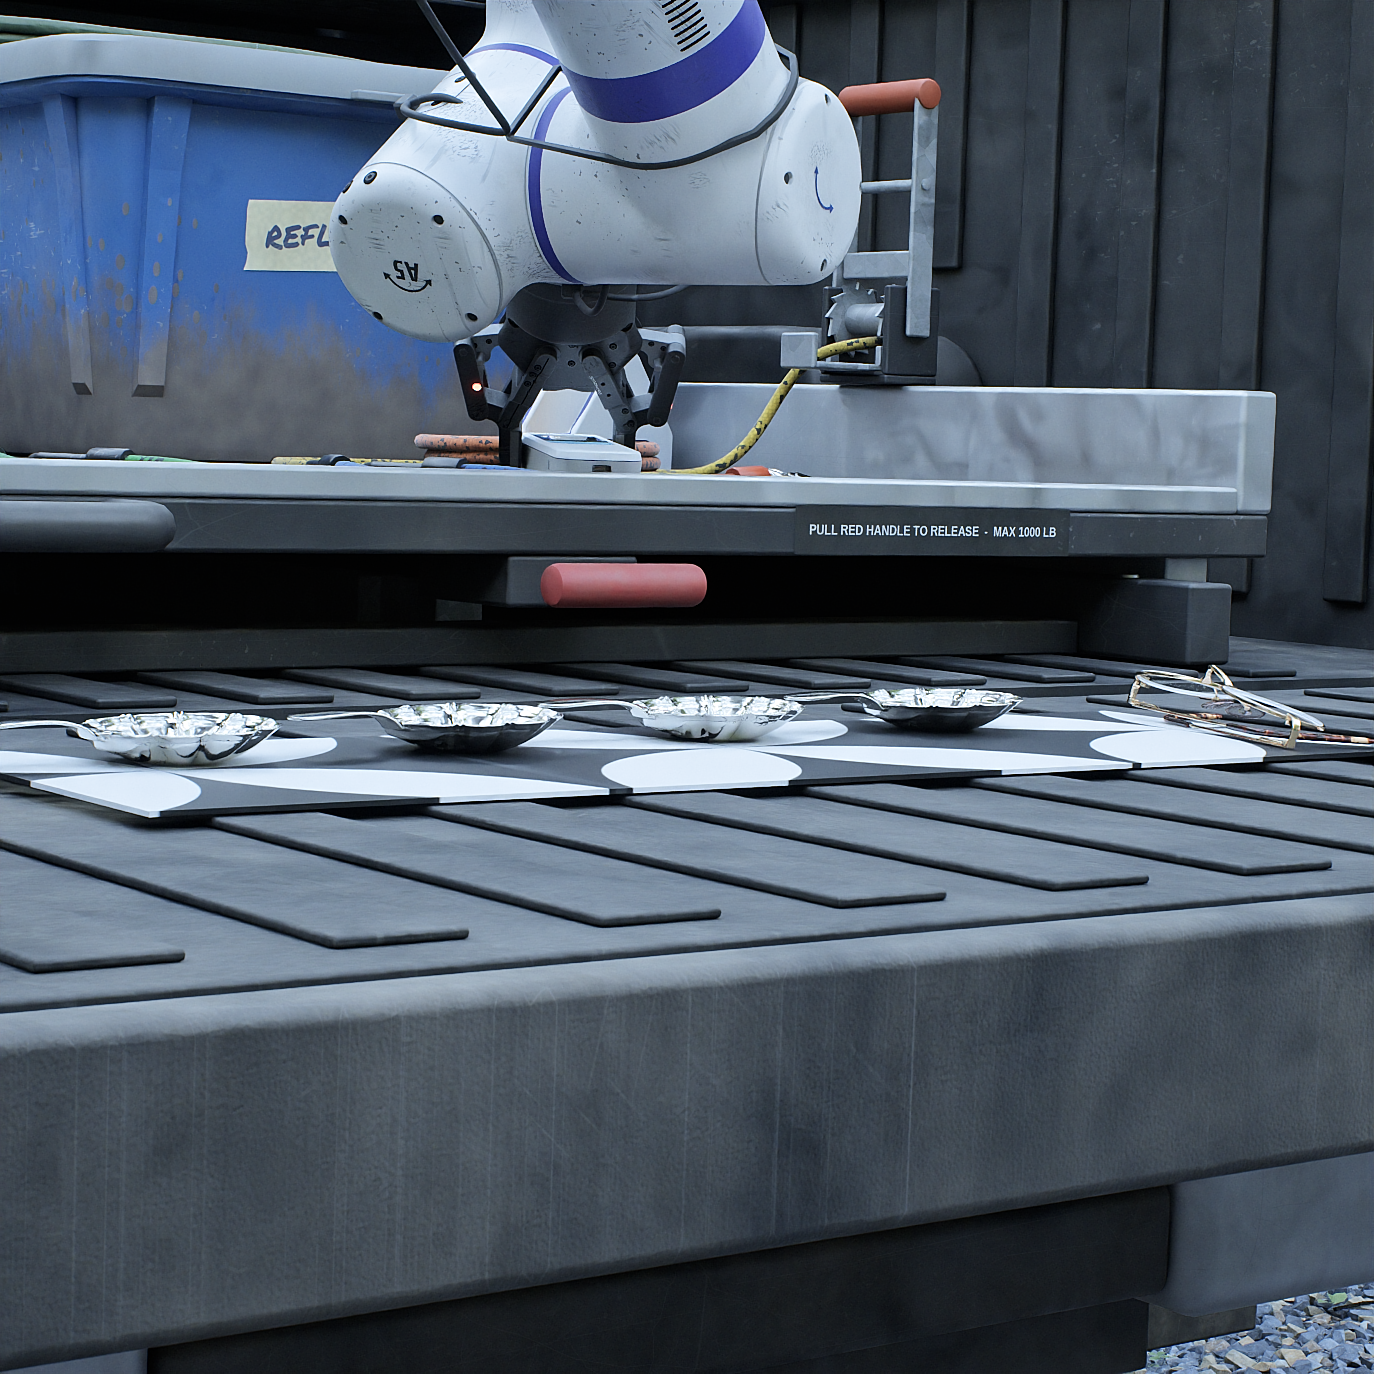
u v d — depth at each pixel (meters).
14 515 1.343
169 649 1.525
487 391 1.879
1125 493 1.826
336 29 3.033
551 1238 0.756
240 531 1.486
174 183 2.120
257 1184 0.706
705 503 1.648
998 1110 0.839
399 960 0.763
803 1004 0.796
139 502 1.417
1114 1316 1.743
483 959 0.771
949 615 1.977
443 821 1.030
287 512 1.500
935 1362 1.666
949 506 1.748
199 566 1.898
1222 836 1.062
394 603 1.718
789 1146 0.798
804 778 1.137
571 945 0.793
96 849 0.912
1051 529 1.793
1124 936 0.863
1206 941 0.881
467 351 1.837
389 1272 0.729
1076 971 0.852
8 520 1.341
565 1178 0.757
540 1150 0.752
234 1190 0.703
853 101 2.161
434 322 1.599
